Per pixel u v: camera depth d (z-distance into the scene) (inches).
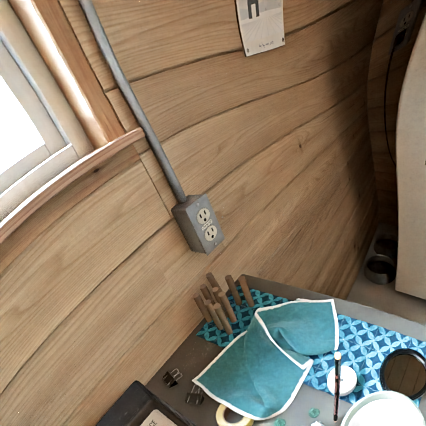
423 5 36.42
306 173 32.68
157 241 20.37
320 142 33.86
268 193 28.03
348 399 15.81
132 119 15.71
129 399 20.29
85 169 13.39
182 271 22.84
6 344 14.28
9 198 13.72
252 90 22.12
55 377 17.27
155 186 18.85
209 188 22.51
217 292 22.78
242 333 22.80
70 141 15.23
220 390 19.89
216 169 22.24
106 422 19.26
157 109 16.63
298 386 17.75
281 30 22.07
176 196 19.76
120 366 20.99
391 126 46.74
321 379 17.56
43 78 12.48
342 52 32.96
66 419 18.74
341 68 34.10
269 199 28.40
